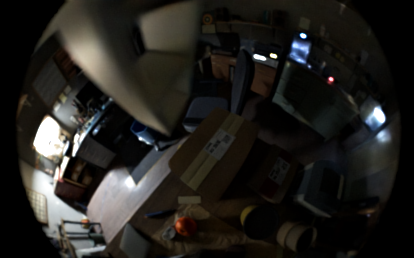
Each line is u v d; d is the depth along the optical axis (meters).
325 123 0.887
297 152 1.080
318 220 0.469
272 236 0.168
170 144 1.387
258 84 1.474
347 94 0.494
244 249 0.154
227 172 0.219
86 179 0.946
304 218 0.166
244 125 0.282
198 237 0.202
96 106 0.815
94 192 0.938
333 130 0.806
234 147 0.250
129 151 1.390
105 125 1.394
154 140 1.222
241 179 0.296
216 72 1.841
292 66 0.824
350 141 0.615
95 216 0.660
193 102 1.097
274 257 0.112
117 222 0.719
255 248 0.155
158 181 1.107
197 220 0.237
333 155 0.873
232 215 0.237
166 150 1.341
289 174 0.226
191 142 0.271
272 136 1.273
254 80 1.468
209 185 0.207
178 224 0.194
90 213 0.657
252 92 1.819
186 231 0.181
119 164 1.267
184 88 0.065
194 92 1.984
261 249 0.147
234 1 0.748
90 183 1.032
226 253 0.154
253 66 0.416
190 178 0.219
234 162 0.230
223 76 1.819
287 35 0.801
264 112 1.518
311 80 0.746
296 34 0.561
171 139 1.431
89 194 0.890
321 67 0.681
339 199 0.073
